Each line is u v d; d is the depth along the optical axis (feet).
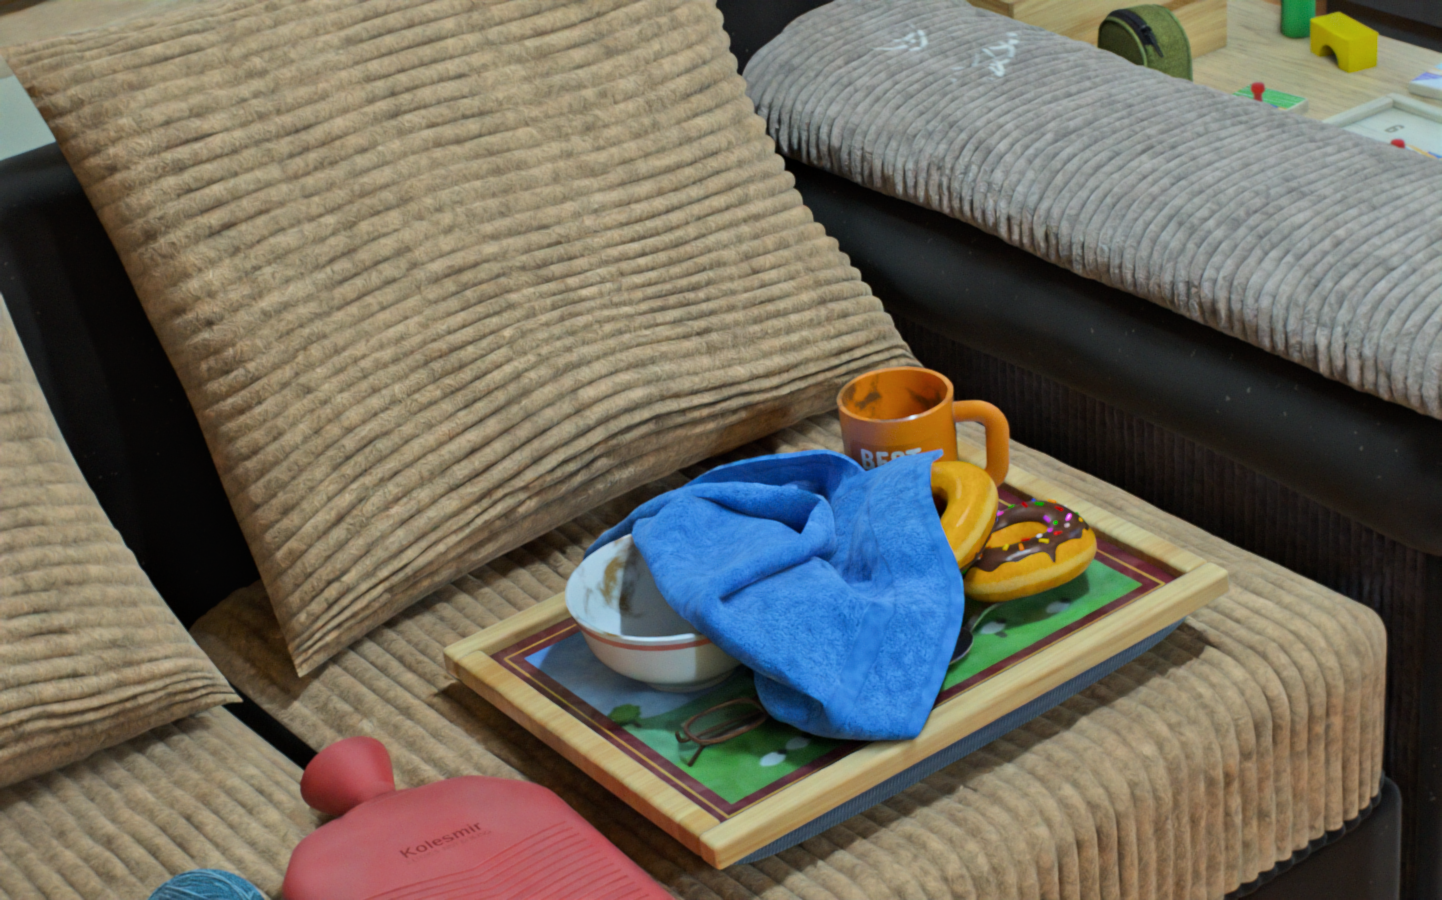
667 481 7.444
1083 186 7.240
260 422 6.801
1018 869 6.056
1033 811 6.095
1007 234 7.387
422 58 7.100
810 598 6.105
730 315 7.234
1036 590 6.355
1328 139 7.231
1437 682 6.848
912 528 6.294
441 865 5.884
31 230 7.053
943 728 6.046
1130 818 6.215
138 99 6.774
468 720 6.536
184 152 6.769
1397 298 6.512
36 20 7.678
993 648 6.330
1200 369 6.966
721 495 6.472
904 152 7.653
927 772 6.155
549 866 5.884
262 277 6.787
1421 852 7.103
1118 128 7.374
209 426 6.865
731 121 7.540
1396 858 7.033
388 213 6.919
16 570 6.314
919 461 6.470
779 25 8.227
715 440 7.301
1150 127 7.370
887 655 6.073
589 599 6.436
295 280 6.816
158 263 6.809
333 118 6.953
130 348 7.214
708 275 7.246
